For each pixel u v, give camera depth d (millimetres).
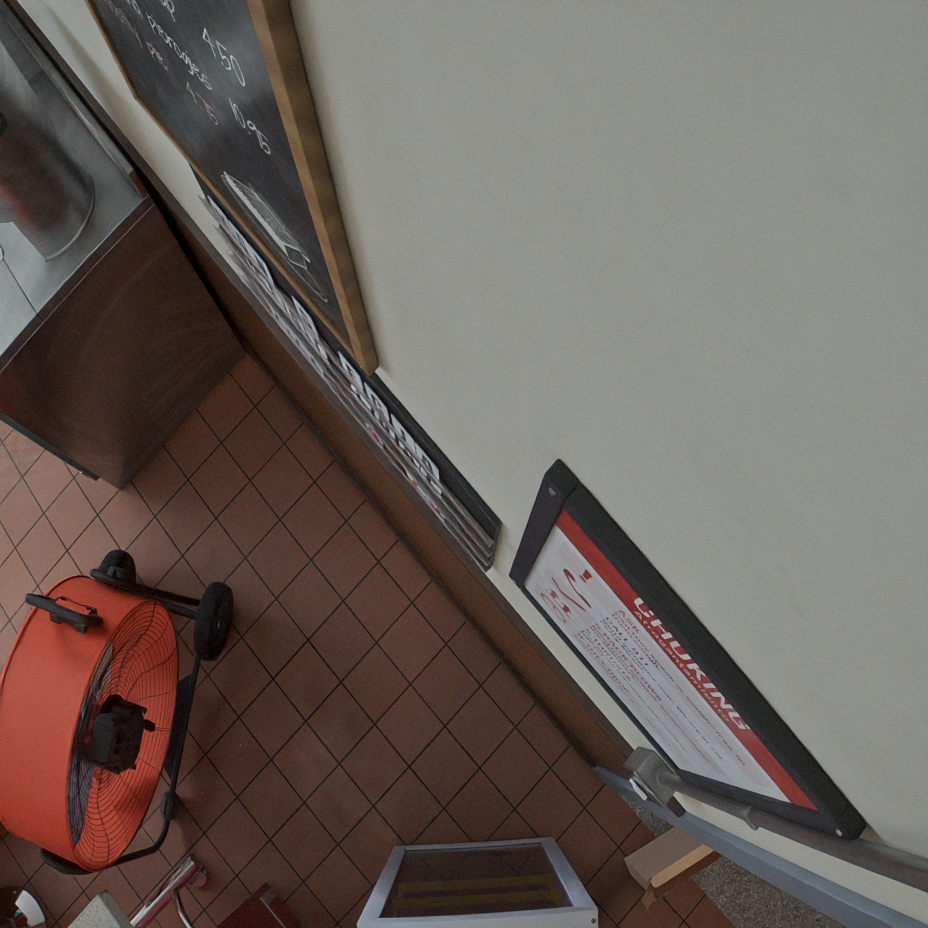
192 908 2223
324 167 534
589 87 249
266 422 2528
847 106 168
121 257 1754
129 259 1784
